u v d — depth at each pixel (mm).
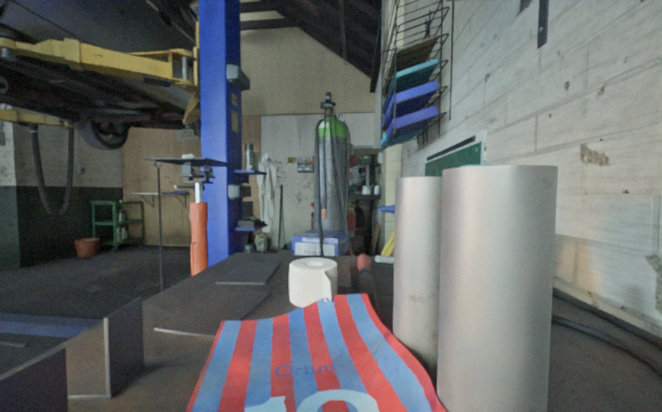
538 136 530
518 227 110
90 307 2533
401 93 1042
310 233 1710
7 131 3709
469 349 121
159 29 2256
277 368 235
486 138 739
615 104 374
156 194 4923
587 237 417
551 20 498
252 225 1954
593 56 410
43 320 2204
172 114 3061
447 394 132
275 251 4911
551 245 115
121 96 2356
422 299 205
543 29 514
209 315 332
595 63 406
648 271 331
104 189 5070
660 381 222
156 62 1677
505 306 113
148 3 2154
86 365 236
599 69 399
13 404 138
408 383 179
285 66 4975
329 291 317
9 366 1680
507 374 114
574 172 443
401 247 215
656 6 324
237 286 442
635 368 239
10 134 3706
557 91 482
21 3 1353
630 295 352
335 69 4876
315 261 401
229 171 1869
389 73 1224
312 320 306
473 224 118
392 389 189
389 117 1243
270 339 281
